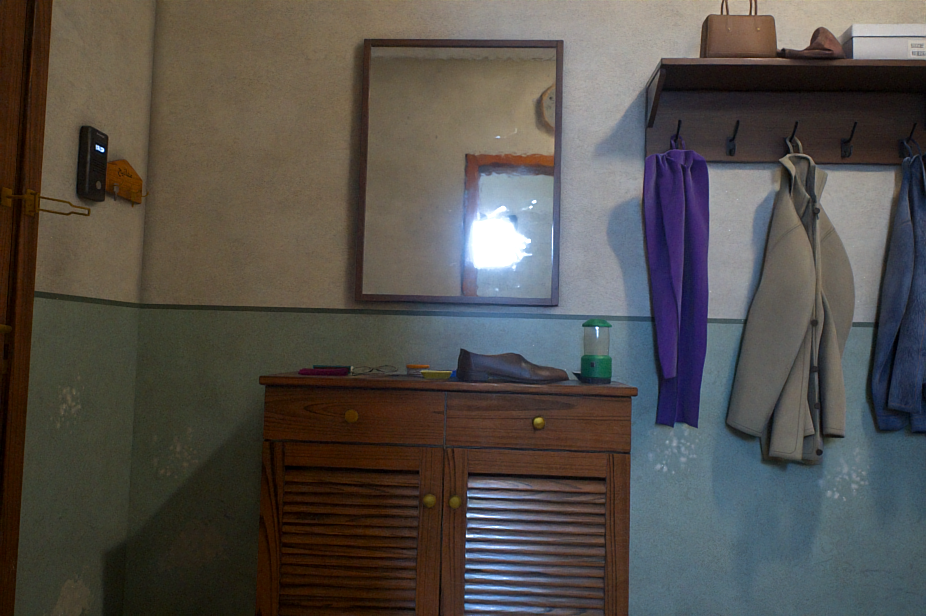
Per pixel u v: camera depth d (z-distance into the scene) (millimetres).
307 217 2127
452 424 1744
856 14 2079
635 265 2069
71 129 1776
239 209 2139
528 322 2074
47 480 1716
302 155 2139
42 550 1703
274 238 2128
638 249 2071
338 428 1758
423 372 1826
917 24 1888
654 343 2053
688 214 1973
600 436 1725
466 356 1789
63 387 1770
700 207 1982
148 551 2091
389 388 1747
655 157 1978
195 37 2177
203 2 2183
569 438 1728
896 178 2046
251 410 2100
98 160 1845
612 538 1709
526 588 1720
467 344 2080
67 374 1785
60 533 1773
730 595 2001
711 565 2008
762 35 1911
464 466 1737
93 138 1819
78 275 1822
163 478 2102
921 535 1984
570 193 2091
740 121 2058
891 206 2042
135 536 2096
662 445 2034
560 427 1731
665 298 1943
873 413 2010
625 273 2069
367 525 1753
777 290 1904
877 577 1984
